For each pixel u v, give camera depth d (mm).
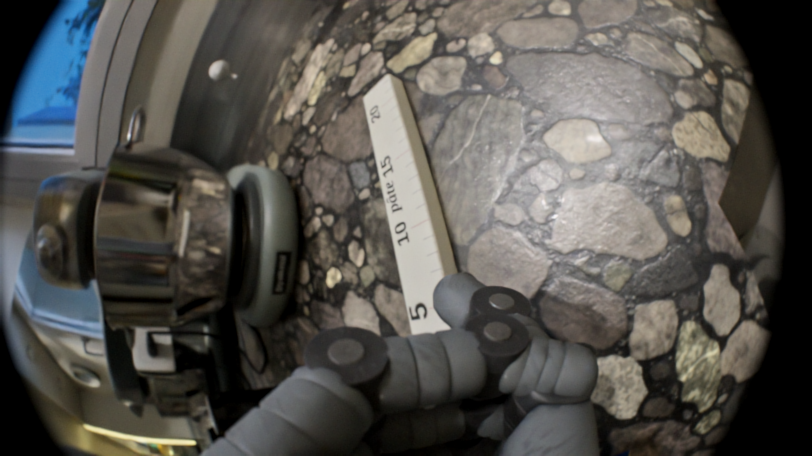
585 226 121
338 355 55
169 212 223
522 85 149
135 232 194
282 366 364
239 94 489
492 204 162
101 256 166
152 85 369
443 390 54
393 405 53
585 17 110
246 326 501
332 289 277
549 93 136
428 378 54
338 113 299
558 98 132
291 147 386
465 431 68
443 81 195
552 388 51
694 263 72
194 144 507
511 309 85
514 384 56
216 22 357
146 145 241
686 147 75
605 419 92
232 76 454
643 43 83
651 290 90
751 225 251
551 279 132
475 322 66
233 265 296
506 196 156
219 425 257
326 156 307
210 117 488
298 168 359
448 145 189
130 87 337
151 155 230
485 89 168
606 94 109
